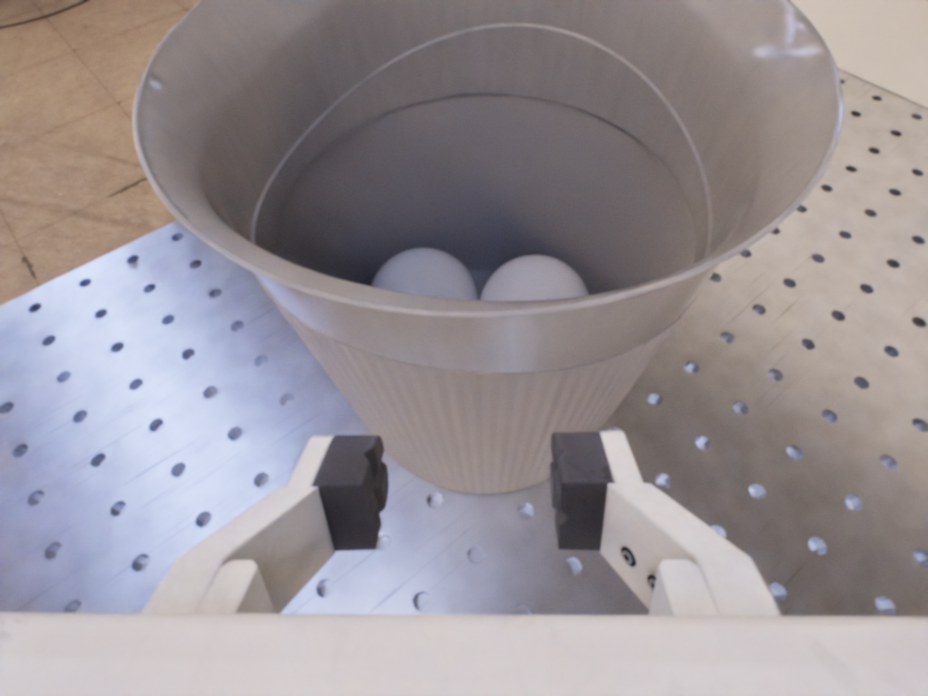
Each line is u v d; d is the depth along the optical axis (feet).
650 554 0.274
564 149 1.238
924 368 1.453
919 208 1.783
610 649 0.181
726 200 0.821
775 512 1.256
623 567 0.301
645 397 1.430
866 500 1.264
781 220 0.505
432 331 0.553
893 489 1.277
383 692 0.172
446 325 0.538
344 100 1.065
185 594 0.238
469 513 1.276
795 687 0.167
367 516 0.323
